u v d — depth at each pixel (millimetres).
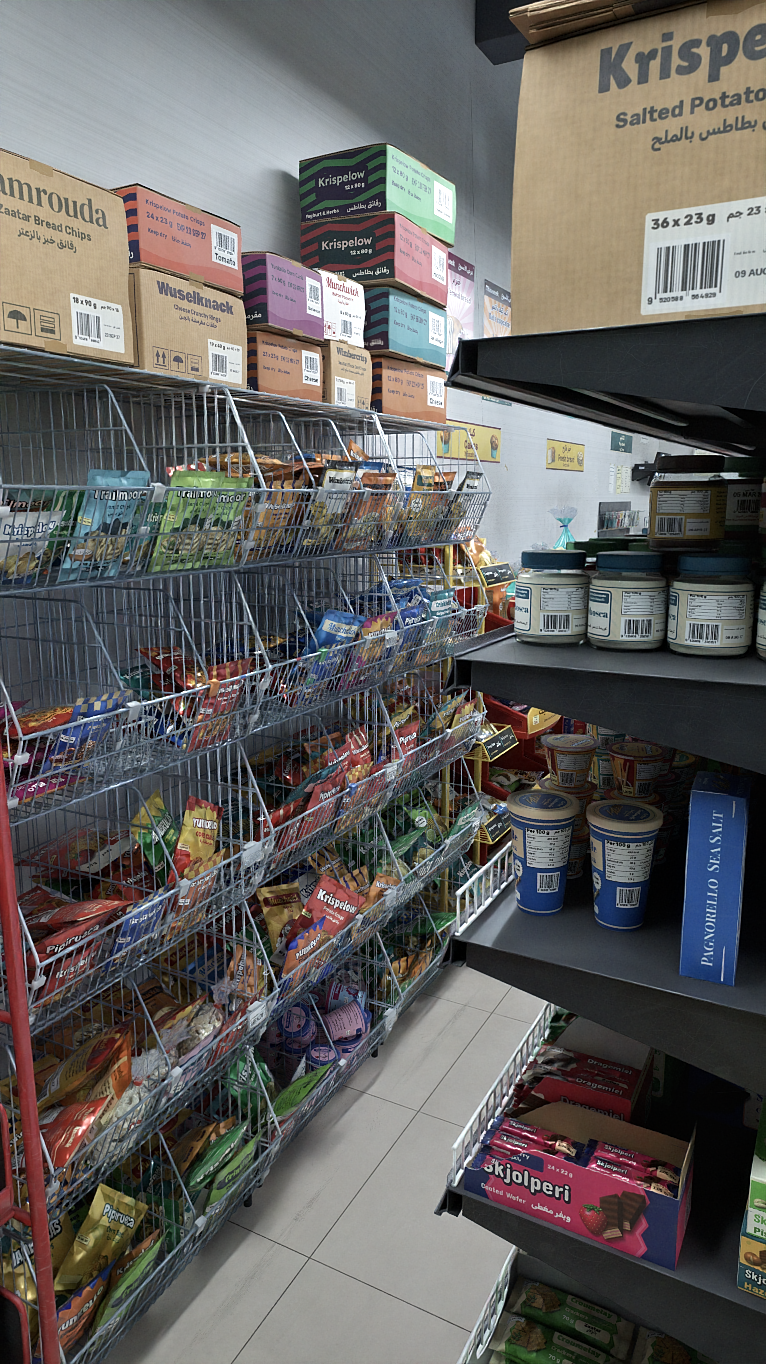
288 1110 2348
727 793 834
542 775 4288
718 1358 898
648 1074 1100
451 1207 1024
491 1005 3306
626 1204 919
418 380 3125
